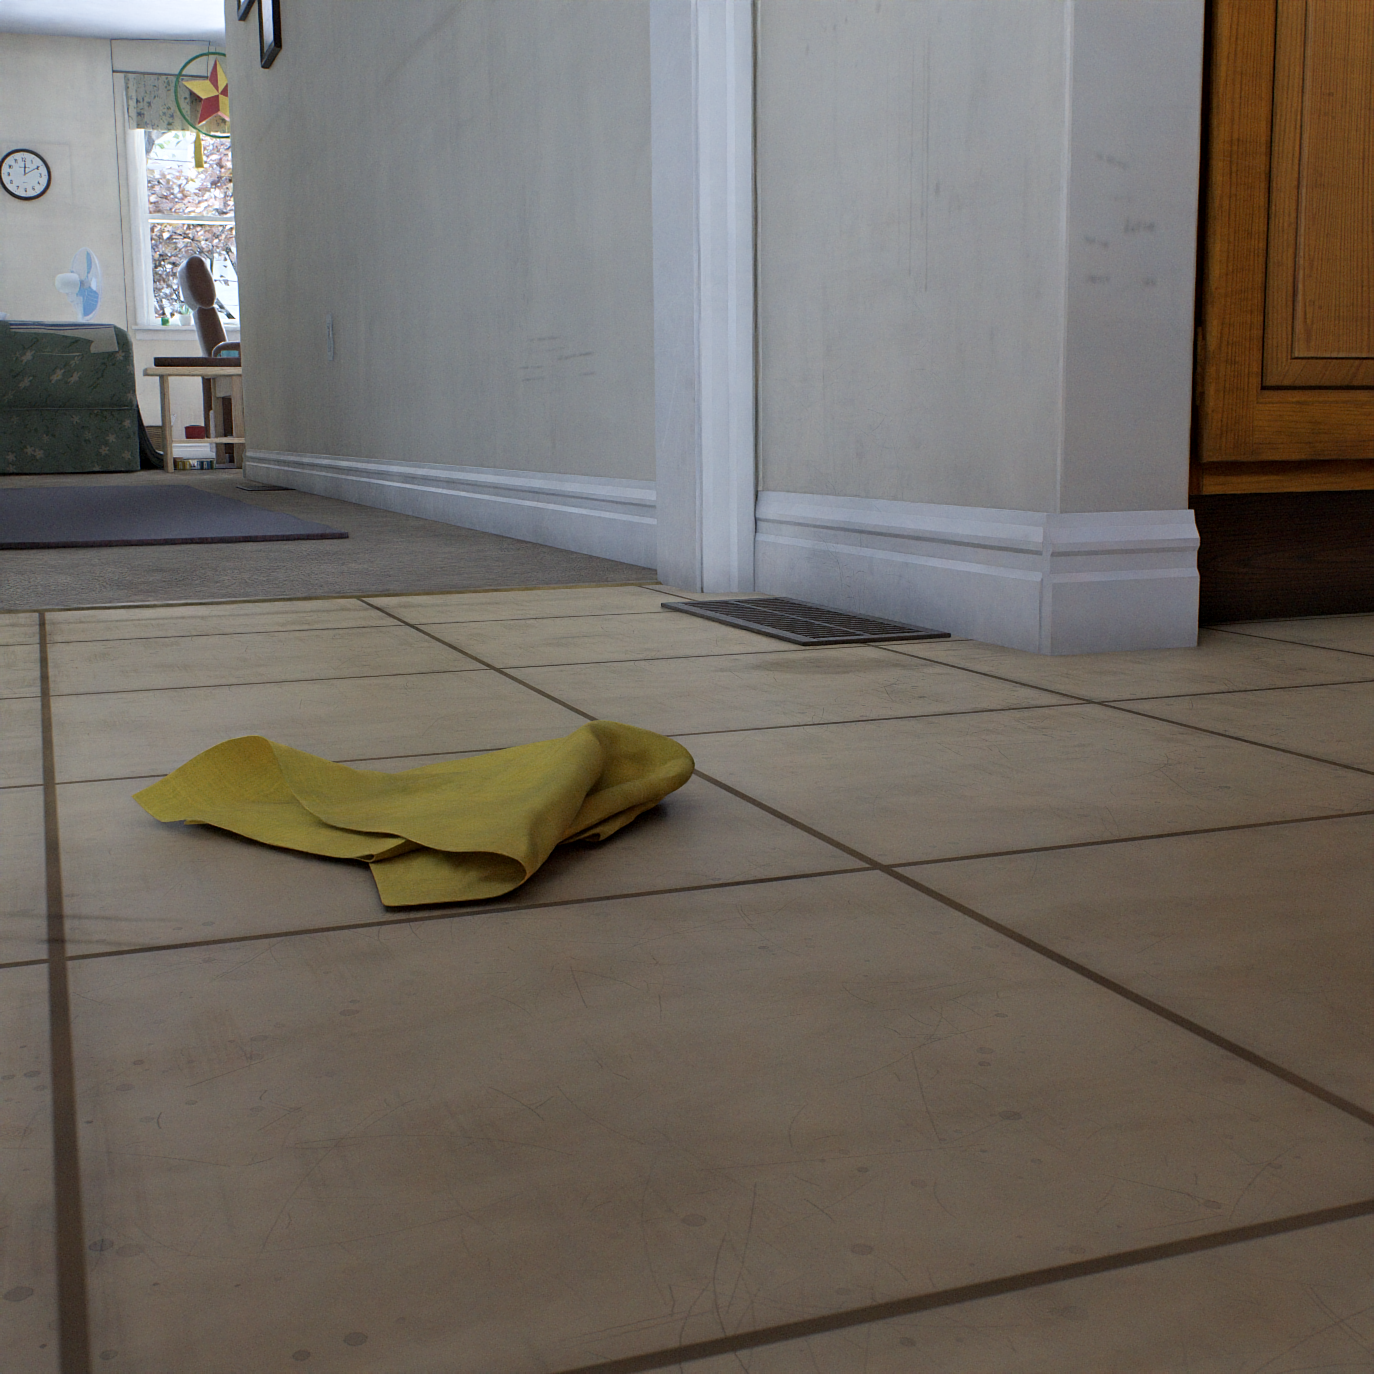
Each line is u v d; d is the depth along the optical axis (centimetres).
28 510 367.4
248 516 329.7
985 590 135.4
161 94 1008.5
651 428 210.4
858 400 157.2
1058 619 127.4
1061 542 126.8
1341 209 135.7
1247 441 135.4
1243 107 131.0
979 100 134.3
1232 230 132.2
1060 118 124.1
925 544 145.0
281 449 527.0
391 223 349.6
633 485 216.4
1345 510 151.3
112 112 1005.7
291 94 463.2
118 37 994.9
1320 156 134.3
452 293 303.6
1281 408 136.1
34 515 345.3
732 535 177.7
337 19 391.9
